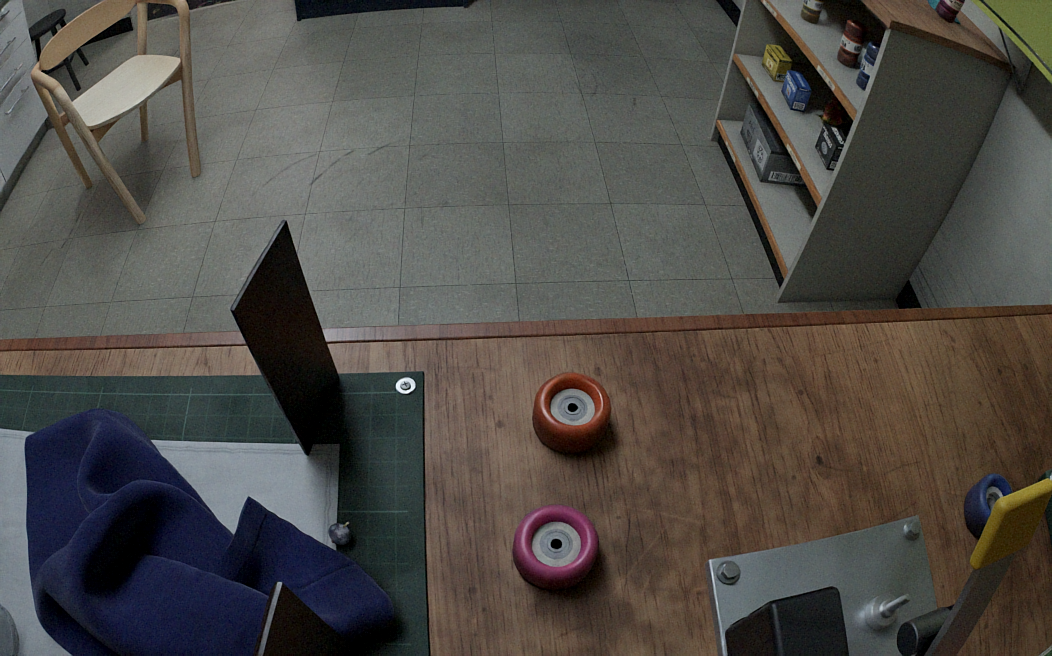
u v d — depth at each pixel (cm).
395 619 40.7
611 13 279.4
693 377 53.7
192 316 167.3
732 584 41.9
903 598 36.2
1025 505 20.8
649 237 190.5
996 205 126.8
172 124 222.2
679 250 187.9
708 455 49.4
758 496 47.3
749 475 48.4
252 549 40.4
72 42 152.9
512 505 46.6
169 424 48.4
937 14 112.9
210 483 45.6
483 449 49.3
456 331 55.7
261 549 41.2
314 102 227.8
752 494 47.4
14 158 194.8
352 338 54.9
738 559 43.0
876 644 38.1
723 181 208.1
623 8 284.0
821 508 46.6
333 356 53.6
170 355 52.8
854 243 158.8
